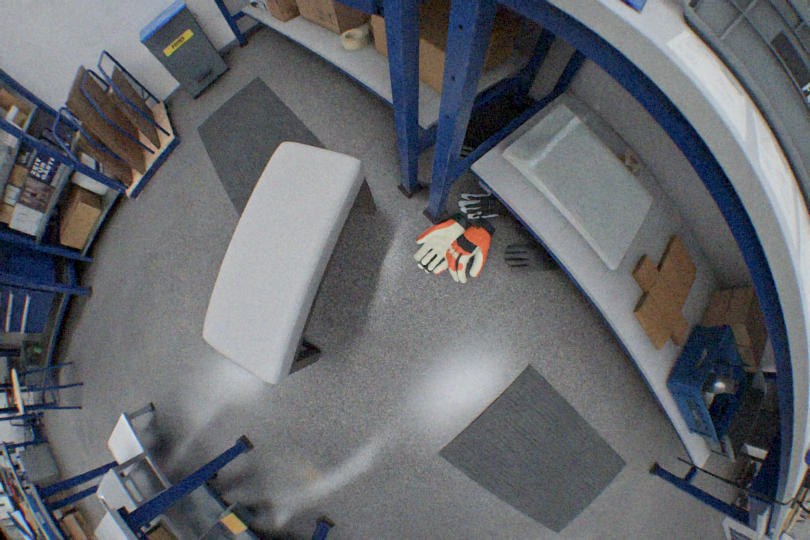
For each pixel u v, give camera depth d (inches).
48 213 20.88
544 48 28.25
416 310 37.63
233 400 34.86
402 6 11.30
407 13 12.02
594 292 26.87
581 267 27.40
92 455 28.00
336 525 30.72
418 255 37.79
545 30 25.49
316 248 24.61
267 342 22.86
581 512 29.87
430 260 38.00
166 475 30.45
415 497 32.17
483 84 32.01
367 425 34.63
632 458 31.67
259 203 25.32
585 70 28.62
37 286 19.49
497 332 36.97
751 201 3.84
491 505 31.53
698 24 4.09
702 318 25.73
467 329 37.11
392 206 40.31
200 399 34.60
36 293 19.44
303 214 24.96
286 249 24.33
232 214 40.52
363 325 37.29
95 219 36.00
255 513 30.41
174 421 33.38
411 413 34.99
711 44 4.36
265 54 48.57
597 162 28.66
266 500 31.25
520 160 28.48
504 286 38.11
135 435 24.72
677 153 24.61
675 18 4.78
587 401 34.57
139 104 34.58
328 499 31.88
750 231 4.72
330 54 33.66
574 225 28.02
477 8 8.40
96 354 34.89
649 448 31.75
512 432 33.92
